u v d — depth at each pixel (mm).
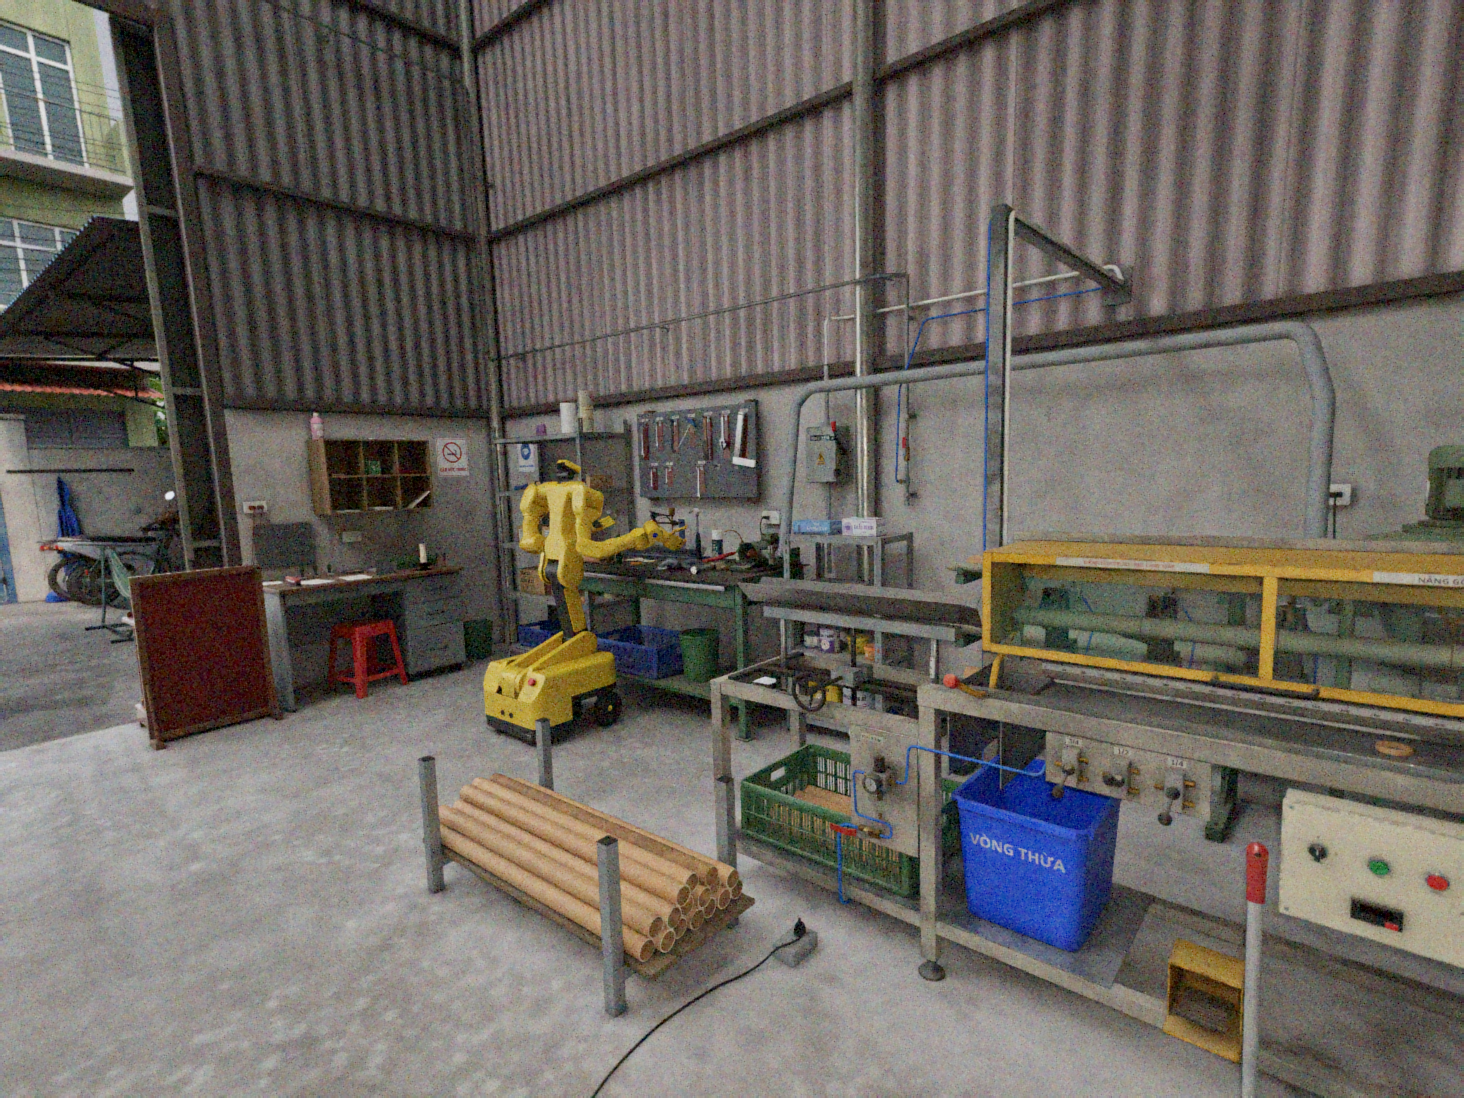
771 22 4019
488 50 5633
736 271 4384
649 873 2043
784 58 4003
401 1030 1905
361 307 5260
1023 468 3413
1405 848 1302
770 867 2595
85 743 4152
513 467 6050
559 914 2130
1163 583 1916
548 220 5409
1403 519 2616
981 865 1957
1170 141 2926
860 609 2269
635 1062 1772
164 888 2627
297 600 4516
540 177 5444
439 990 2044
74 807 3328
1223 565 1545
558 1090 1703
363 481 5081
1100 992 1736
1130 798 1634
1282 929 2203
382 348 5382
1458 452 2210
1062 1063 1736
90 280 6104
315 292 5048
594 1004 1965
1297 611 1760
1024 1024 1854
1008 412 2161
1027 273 3335
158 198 4549
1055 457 3318
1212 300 2910
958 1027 1849
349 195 5168
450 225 5748
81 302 6810
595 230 5117
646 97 4655
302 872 2687
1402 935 1319
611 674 4086
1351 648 1526
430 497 5460
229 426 4699
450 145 5708
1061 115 3182
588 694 3970
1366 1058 1746
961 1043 1799
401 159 5447
